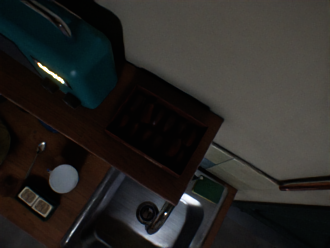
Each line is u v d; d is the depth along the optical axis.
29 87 0.458
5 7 0.325
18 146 0.852
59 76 0.332
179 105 0.471
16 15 0.323
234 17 0.260
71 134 0.438
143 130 0.448
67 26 0.298
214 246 1.640
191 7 0.281
